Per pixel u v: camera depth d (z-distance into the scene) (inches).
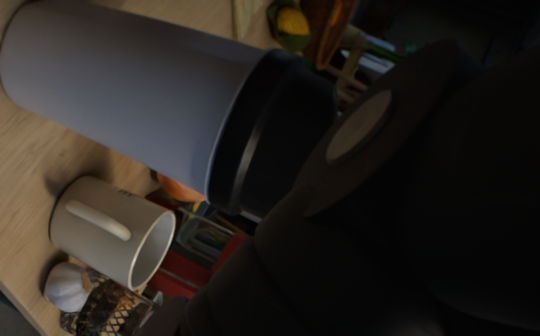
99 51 8.92
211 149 8.55
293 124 7.96
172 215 16.49
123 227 14.46
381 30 262.73
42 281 18.12
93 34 8.97
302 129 7.93
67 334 23.24
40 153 13.68
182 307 1.99
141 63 8.65
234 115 8.06
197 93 8.35
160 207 15.95
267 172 8.48
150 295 109.66
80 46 9.05
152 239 18.06
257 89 7.88
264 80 7.87
